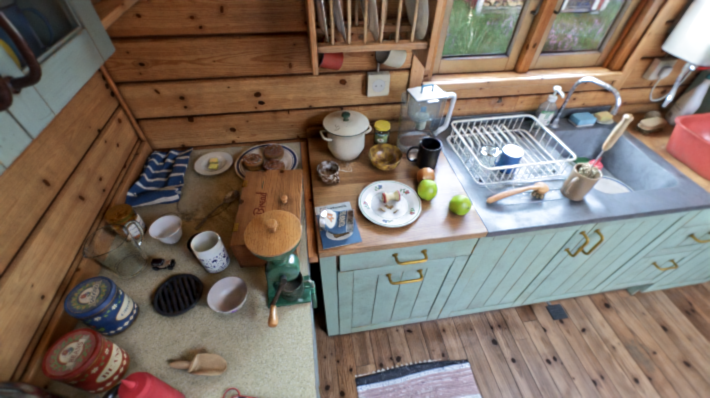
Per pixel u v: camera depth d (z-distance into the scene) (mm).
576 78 1300
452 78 1249
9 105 324
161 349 737
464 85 1236
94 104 950
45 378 673
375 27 850
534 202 1085
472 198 1083
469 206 986
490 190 1121
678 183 1167
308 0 759
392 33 1031
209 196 1084
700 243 1396
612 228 1157
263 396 677
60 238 775
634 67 1343
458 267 1168
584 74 1307
